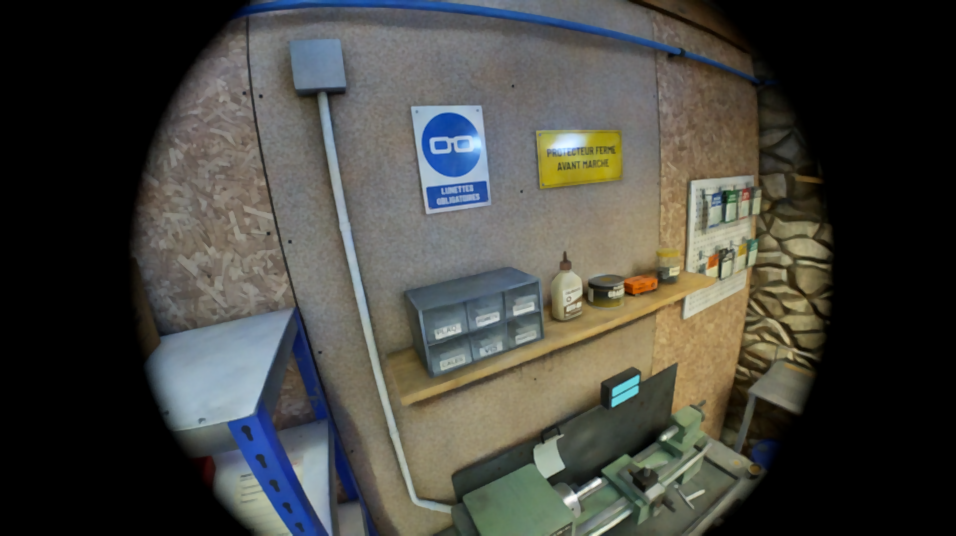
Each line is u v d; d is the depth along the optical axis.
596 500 0.871
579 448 0.965
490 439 0.983
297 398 0.706
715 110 1.176
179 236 0.545
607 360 1.150
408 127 0.700
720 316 1.490
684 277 1.055
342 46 0.606
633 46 0.930
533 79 0.806
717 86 1.161
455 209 0.779
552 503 0.715
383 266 0.737
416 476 0.891
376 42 0.633
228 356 0.444
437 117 0.717
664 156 1.079
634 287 0.943
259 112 0.568
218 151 0.550
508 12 0.684
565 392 1.086
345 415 0.764
